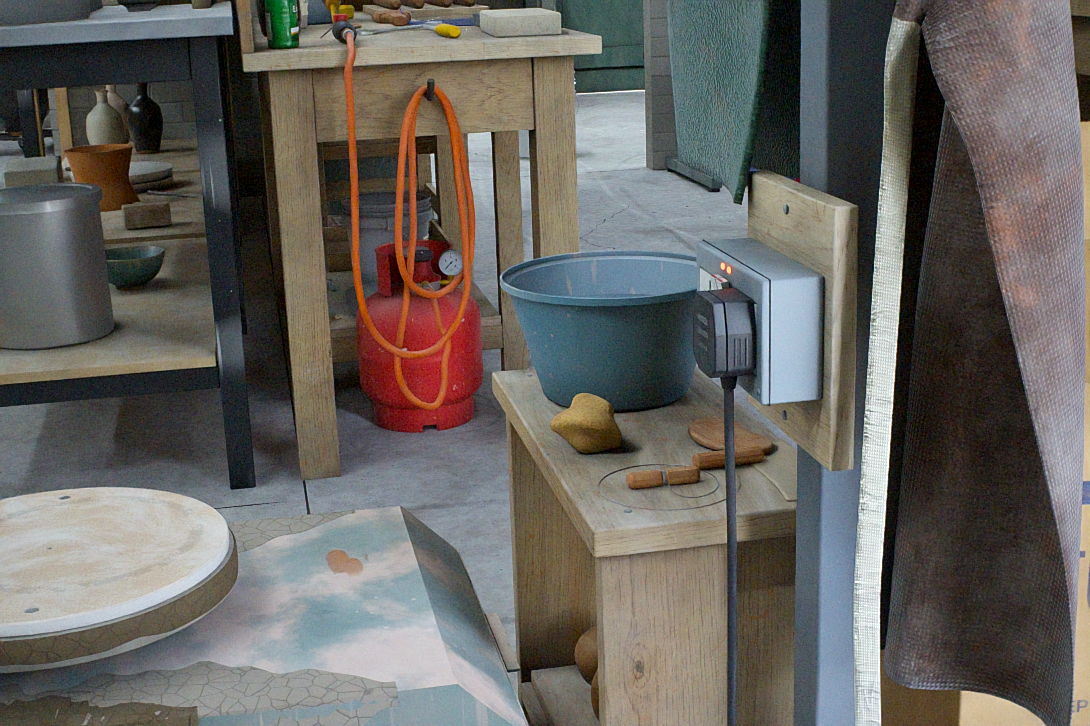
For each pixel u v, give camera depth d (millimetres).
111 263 2999
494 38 2520
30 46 2346
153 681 1166
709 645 1204
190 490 2595
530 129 2557
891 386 972
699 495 1200
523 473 1563
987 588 1080
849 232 966
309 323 2556
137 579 1194
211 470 2693
